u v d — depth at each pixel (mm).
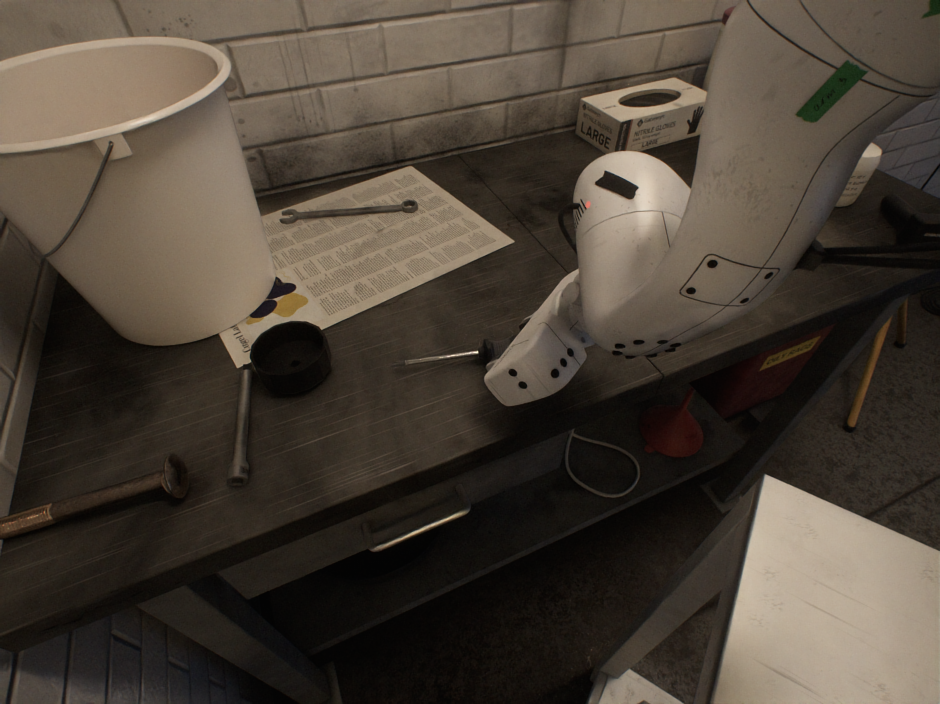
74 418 528
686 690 1098
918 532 1333
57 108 567
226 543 434
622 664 917
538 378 435
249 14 676
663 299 262
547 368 433
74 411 534
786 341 639
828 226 757
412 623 1196
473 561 1100
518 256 714
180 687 709
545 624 1191
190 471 483
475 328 614
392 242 739
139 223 471
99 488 472
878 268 686
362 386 553
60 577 416
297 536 469
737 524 488
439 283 674
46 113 561
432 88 845
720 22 988
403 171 888
